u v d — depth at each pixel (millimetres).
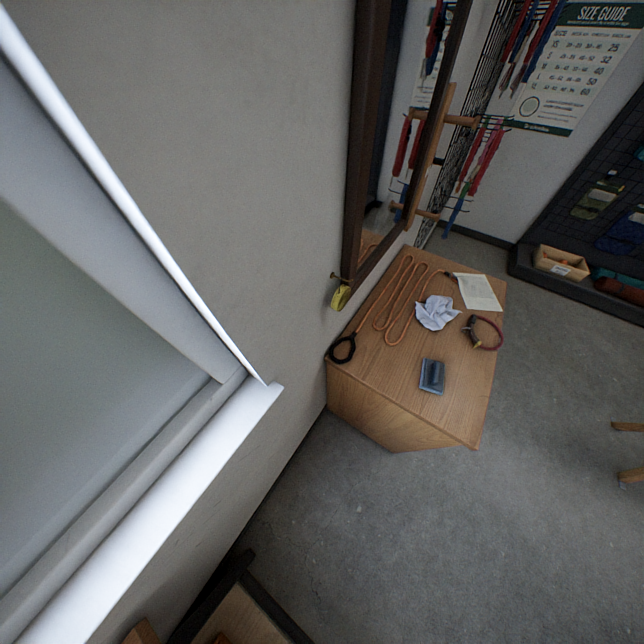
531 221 1961
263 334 314
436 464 1105
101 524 254
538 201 1827
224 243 187
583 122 1362
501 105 1555
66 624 216
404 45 250
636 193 1407
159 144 114
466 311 762
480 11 468
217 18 106
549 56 1253
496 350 661
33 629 211
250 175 176
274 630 649
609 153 1367
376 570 857
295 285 329
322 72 183
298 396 637
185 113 117
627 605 728
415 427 658
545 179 1698
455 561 862
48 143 104
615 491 969
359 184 303
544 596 770
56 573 221
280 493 1045
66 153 112
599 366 1404
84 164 121
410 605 785
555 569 818
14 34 63
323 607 790
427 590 810
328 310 513
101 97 87
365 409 835
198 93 117
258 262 236
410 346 680
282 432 675
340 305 457
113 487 271
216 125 135
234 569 725
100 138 93
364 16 175
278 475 1010
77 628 214
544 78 1331
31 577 211
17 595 201
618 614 716
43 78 74
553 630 709
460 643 710
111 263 157
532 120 1508
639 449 1075
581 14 1074
